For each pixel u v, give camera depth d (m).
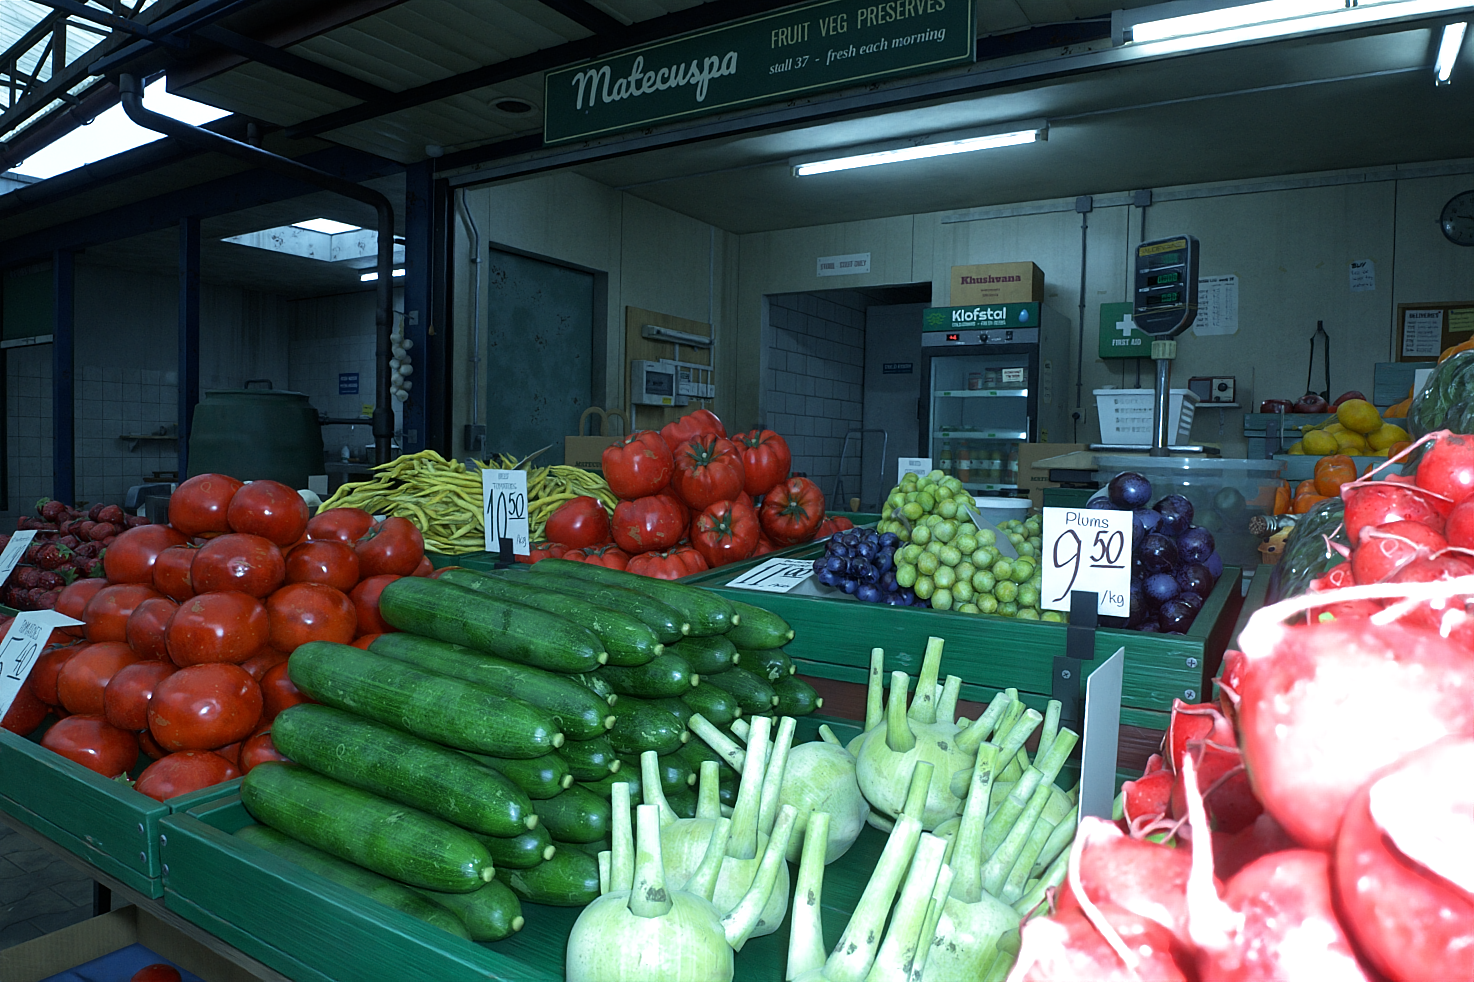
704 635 0.763
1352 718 0.100
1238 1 2.350
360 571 0.974
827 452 7.419
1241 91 3.493
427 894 0.574
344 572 0.945
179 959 1.297
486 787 0.562
